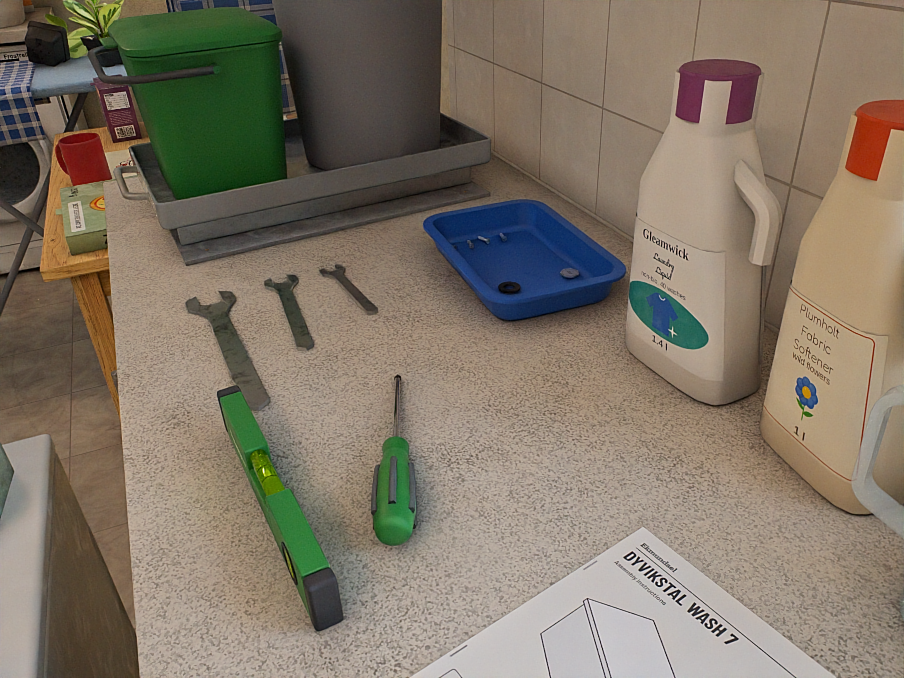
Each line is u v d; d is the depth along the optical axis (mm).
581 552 492
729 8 669
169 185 962
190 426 624
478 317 758
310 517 529
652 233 610
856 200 449
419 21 930
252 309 791
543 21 965
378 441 597
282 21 939
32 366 2410
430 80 989
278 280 847
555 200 1019
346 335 738
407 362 693
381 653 433
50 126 2792
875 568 471
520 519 519
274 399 651
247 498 548
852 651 422
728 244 563
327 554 499
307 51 932
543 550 494
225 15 916
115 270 886
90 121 3355
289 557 456
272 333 747
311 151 1030
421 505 534
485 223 920
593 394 639
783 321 531
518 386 653
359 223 969
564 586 467
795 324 515
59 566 630
